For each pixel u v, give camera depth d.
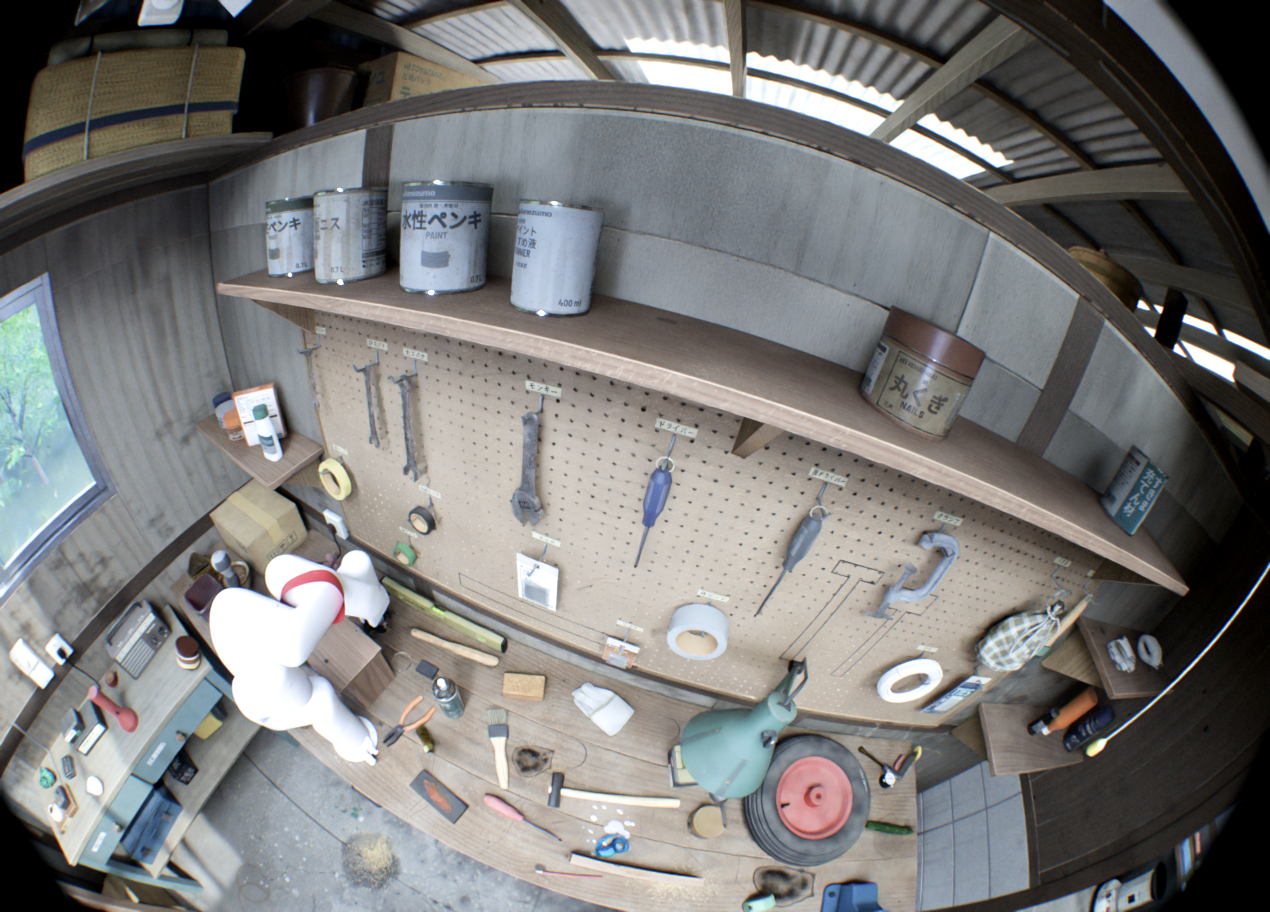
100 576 0.454
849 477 0.496
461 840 0.563
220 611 0.343
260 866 0.534
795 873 0.554
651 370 0.312
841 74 0.848
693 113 0.355
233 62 0.278
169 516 0.755
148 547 0.665
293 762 1.003
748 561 0.619
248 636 0.349
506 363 0.564
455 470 0.712
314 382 0.678
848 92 0.953
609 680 1.001
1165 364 0.216
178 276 0.611
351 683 0.671
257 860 0.549
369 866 0.777
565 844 0.609
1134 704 0.331
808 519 0.508
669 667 0.843
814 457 0.499
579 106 0.381
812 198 0.373
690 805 0.723
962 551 0.488
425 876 0.828
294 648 0.376
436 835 0.556
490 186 0.376
